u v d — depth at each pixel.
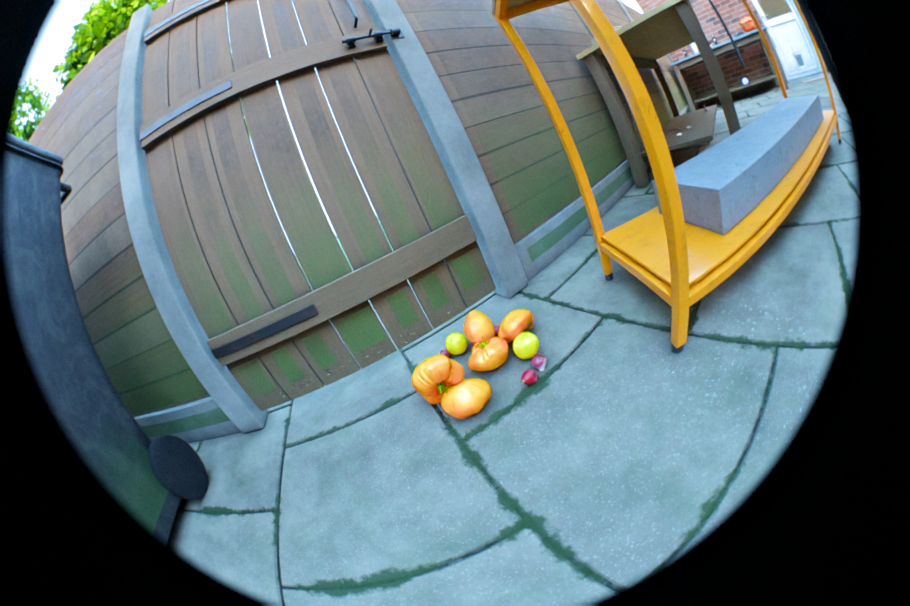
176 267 0.496
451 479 0.274
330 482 0.300
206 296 0.527
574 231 0.994
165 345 0.440
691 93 2.286
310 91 0.678
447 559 0.110
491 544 0.128
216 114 0.568
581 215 1.019
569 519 0.123
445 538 0.153
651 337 0.358
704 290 0.252
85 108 0.295
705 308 0.306
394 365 0.714
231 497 0.200
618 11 1.720
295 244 0.639
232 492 0.218
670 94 1.637
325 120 0.691
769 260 0.217
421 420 0.450
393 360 0.745
